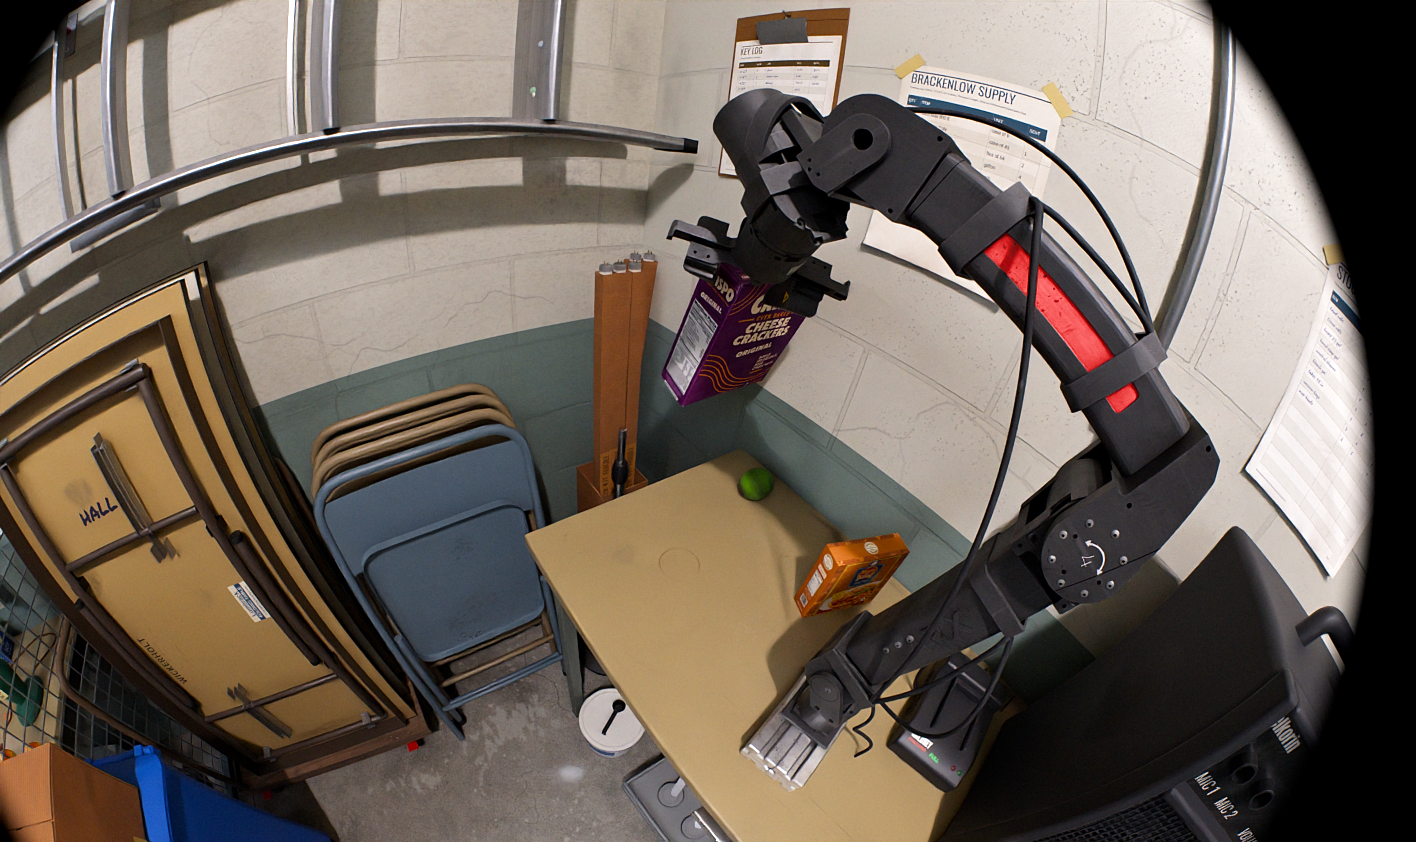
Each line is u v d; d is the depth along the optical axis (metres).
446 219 0.648
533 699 1.239
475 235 0.700
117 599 0.373
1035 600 0.177
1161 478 0.096
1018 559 0.183
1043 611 0.404
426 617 0.859
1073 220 0.255
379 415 0.770
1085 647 0.344
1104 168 0.194
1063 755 0.220
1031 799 0.213
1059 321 0.132
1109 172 0.191
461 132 0.438
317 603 0.687
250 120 0.328
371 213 0.560
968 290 0.403
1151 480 0.101
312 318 0.598
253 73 0.279
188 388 0.381
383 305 0.673
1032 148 0.254
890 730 0.428
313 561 0.713
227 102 0.281
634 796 0.949
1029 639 0.426
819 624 0.558
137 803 0.194
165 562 0.440
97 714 0.275
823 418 0.676
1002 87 0.241
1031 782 0.235
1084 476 0.155
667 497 0.740
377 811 0.847
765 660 0.513
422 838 0.821
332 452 0.748
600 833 0.926
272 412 0.634
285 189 0.439
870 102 0.153
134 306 0.283
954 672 0.225
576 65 0.572
